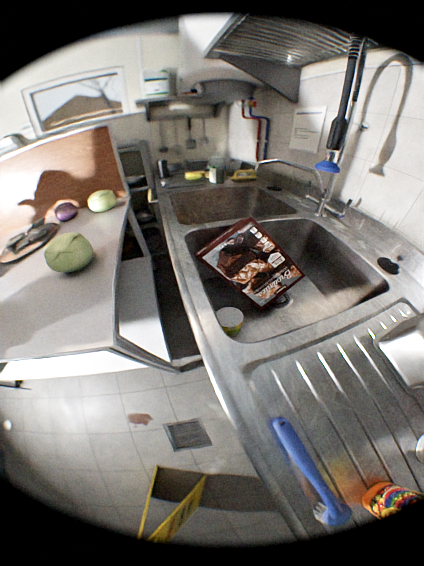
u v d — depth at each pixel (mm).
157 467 532
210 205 939
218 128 1093
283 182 855
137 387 905
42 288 448
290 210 720
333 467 130
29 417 586
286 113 560
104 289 454
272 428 191
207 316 333
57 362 759
